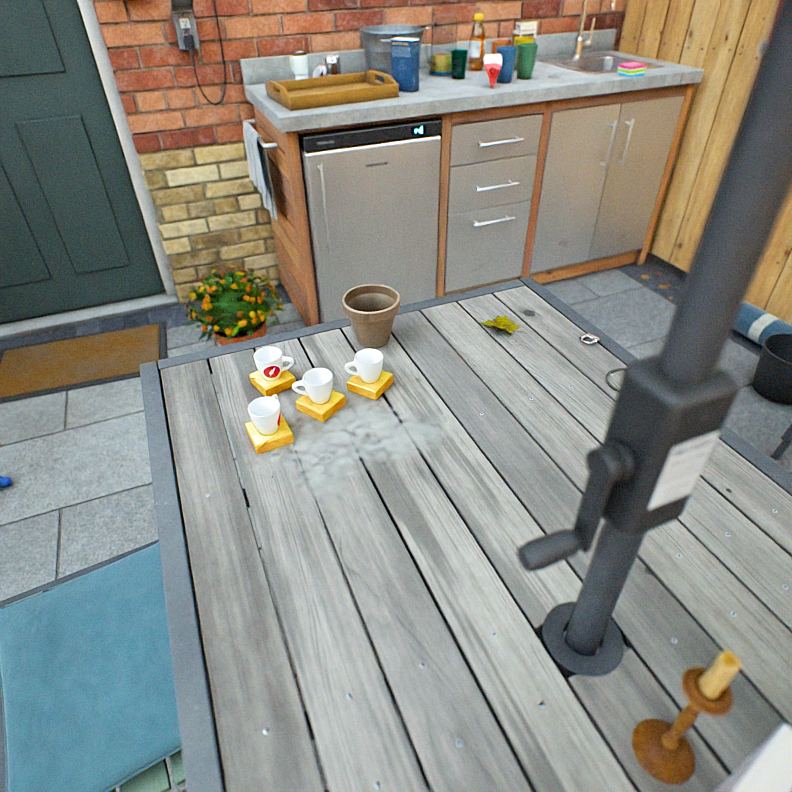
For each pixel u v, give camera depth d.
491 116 2.216
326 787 1.189
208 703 0.614
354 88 2.196
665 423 0.406
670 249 2.914
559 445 0.915
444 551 0.761
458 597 0.708
